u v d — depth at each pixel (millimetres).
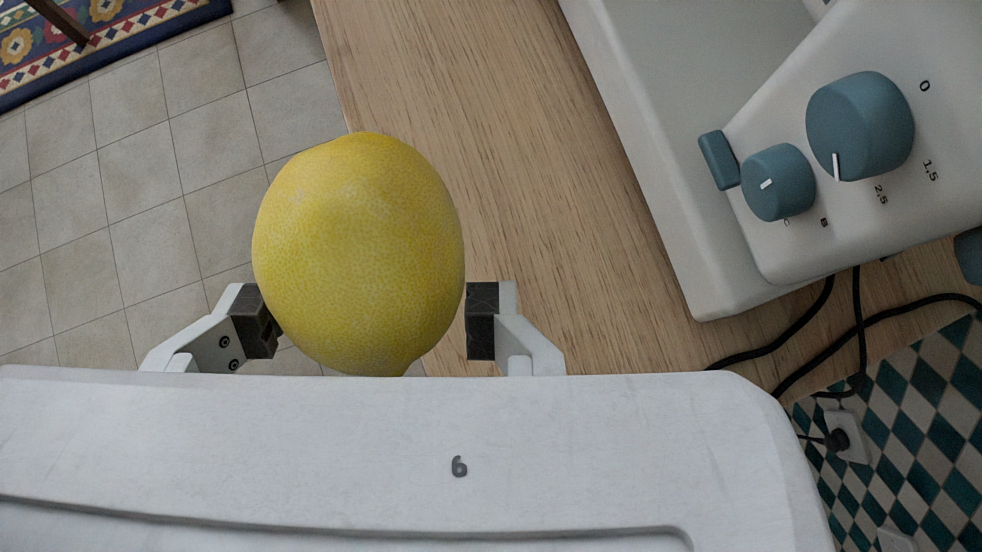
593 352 414
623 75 377
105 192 1211
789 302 420
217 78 1259
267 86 1254
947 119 163
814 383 408
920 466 620
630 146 413
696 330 416
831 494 868
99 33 1283
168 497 99
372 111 448
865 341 399
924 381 581
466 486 102
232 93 1252
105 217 1200
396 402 118
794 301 420
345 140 145
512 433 111
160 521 97
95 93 1258
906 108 177
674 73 369
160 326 1156
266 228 140
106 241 1190
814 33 218
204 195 1208
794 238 283
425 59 456
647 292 422
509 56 457
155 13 1290
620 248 428
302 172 140
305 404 118
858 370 410
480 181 437
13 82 1263
